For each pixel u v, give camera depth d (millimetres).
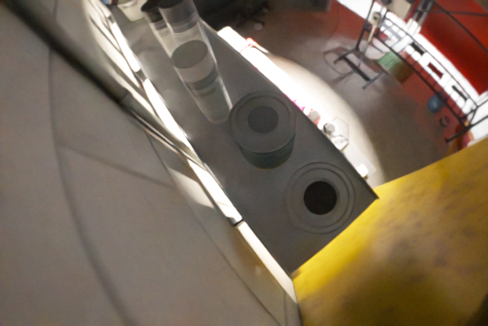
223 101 433
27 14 98
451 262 161
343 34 2511
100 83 230
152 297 100
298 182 314
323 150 450
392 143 2046
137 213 154
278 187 441
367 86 2258
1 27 67
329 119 1249
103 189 129
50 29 129
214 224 340
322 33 2545
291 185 310
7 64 73
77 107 154
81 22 306
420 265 210
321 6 2682
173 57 315
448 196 281
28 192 64
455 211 229
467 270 129
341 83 2303
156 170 264
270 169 445
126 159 198
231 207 663
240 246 385
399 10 1326
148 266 119
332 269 455
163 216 194
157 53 592
